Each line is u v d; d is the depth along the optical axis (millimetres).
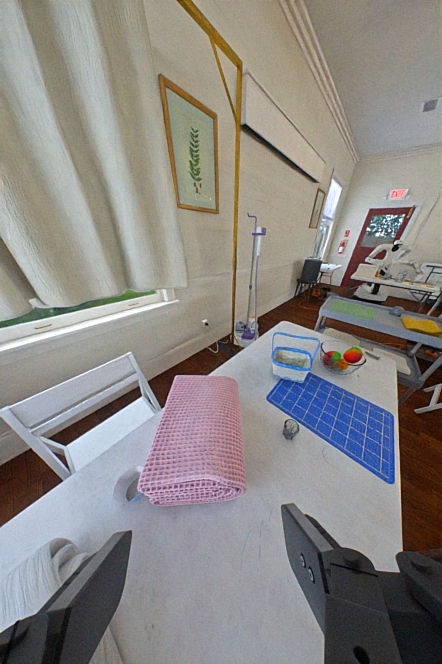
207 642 281
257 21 1235
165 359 1752
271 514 413
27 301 633
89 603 51
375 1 1349
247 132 1511
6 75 471
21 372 973
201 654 273
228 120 1342
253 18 1207
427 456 1194
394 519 415
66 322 1081
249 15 1181
